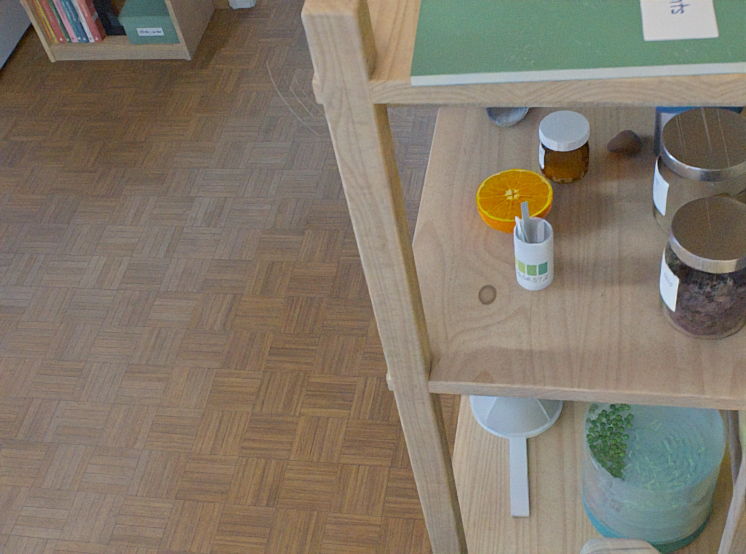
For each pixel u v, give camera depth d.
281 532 2.113
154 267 2.691
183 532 2.145
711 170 0.804
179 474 2.244
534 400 1.288
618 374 0.802
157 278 2.662
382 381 2.339
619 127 0.996
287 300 2.548
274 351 2.442
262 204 2.800
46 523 2.206
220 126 3.059
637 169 0.953
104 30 3.361
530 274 0.853
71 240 2.807
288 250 2.666
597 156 0.973
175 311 2.575
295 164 2.894
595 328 0.835
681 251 0.751
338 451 2.228
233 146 2.986
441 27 0.595
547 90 0.568
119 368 2.473
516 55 0.568
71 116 3.196
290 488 2.181
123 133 3.101
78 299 2.650
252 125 3.041
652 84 0.553
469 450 1.251
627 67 0.548
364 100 0.594
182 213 2.820
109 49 3.335
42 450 2.339
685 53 0.548
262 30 3.374
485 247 0.913
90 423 2.372
